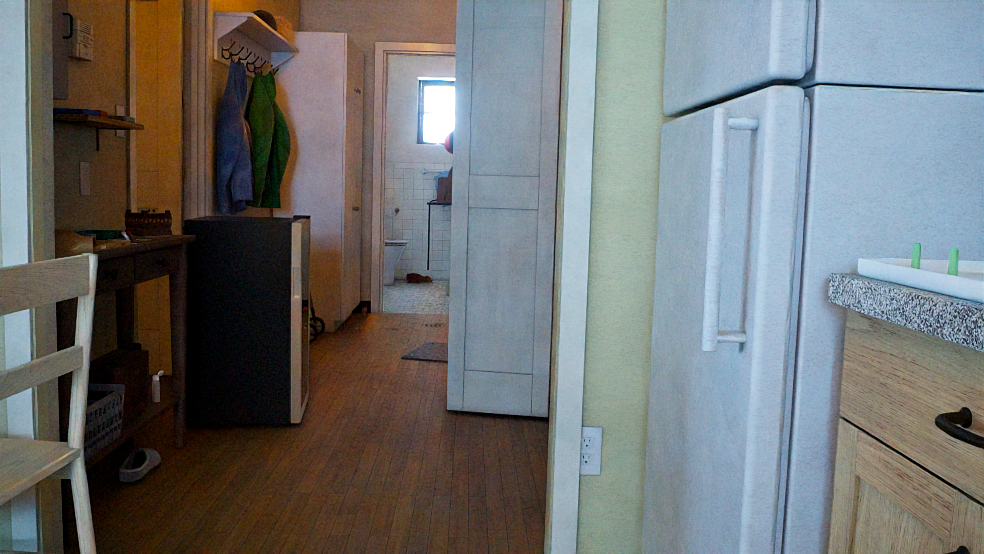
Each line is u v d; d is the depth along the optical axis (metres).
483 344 3.755
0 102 1.864
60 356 1.625
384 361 4.876
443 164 9.059
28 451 1.694
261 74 4.913
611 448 1.995
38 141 1.920
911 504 0.920
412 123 9.016
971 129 1.142
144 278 2.772
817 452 1.180
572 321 1.949
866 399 1.035
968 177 1.148
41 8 1.910
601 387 1.980
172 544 2.331
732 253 1.274
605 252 1.949
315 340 5.460
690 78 1.547
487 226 3.704
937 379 0.877
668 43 1.729
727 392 1.279
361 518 2.566
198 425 3.482
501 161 3.667
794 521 1.189
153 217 2.950
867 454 1.027
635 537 2.018
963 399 0.828
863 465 1.037
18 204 1.887
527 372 3.730
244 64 4.876
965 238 1.156
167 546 2.316
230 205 4.464
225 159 4.389
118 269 2.556
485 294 3.733
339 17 6.458
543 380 3.713
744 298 1.213
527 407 3.737
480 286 3.733
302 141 5.655
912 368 0.928
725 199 1.182
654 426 1.767
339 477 2.921
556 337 1.967
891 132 1.139
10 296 1.425
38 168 1.924
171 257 3.017
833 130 1.137
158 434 3.338
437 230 9.126
